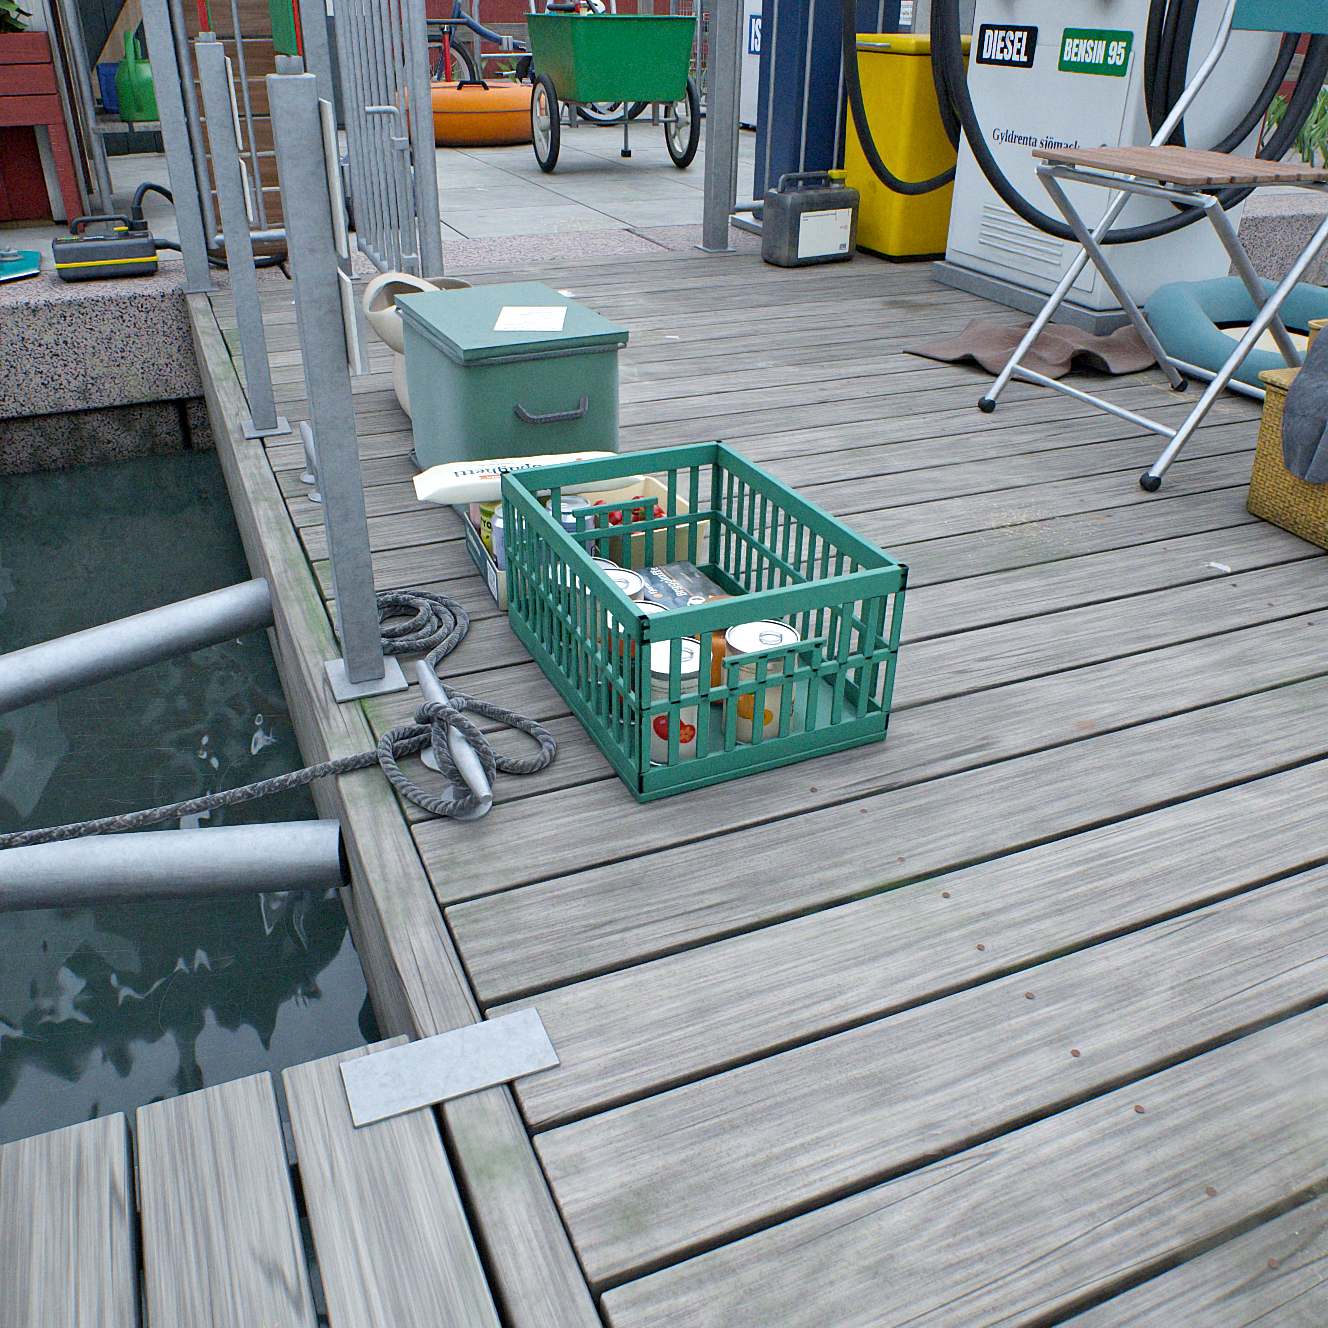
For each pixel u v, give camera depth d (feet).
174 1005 4.899
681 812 3.673
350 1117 2.657
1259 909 3.296
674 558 4.900
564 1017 2.931
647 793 3.693
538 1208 2.464
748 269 10.925
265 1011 4.880
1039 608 4.916
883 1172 2.559
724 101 11.006
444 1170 2.540
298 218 3.478
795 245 10.863
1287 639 4.706
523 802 3.710
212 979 5.033
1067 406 7.364
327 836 3.993
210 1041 4.733
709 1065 2.809
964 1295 2.300
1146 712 4.211
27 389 9.977
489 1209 2.460
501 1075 2.755
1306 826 3.631
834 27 11.441
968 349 8.411
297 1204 2.718
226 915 5.385
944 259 11.443
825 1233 2.418
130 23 17.352
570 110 16.481
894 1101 2.714
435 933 3.189
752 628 3.899
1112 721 4.157
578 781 3.825
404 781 3.713
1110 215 6.903
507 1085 2.760
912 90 10.432
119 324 10.027
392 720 4.113
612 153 18.925
